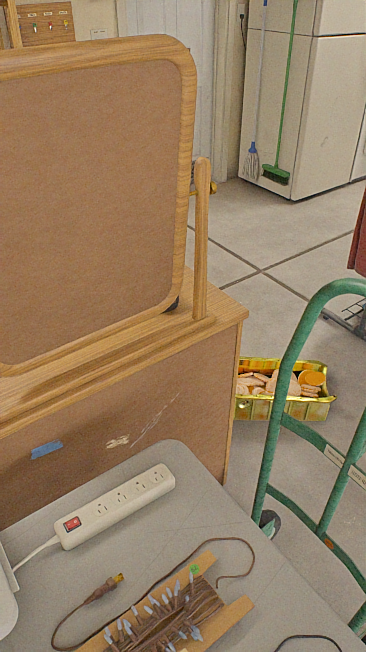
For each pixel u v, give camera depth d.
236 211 3.541
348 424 1.909
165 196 0.826
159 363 1.040
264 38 3.208
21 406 0.868
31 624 0.685
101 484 0.880
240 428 1.901
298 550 1.496
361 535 1.531
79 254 0.788
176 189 0.831
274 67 3.241
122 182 0.751
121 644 0.636
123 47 0.610
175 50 0.658
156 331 1.037
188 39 3.245
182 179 0.821
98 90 0.630
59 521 0.787
